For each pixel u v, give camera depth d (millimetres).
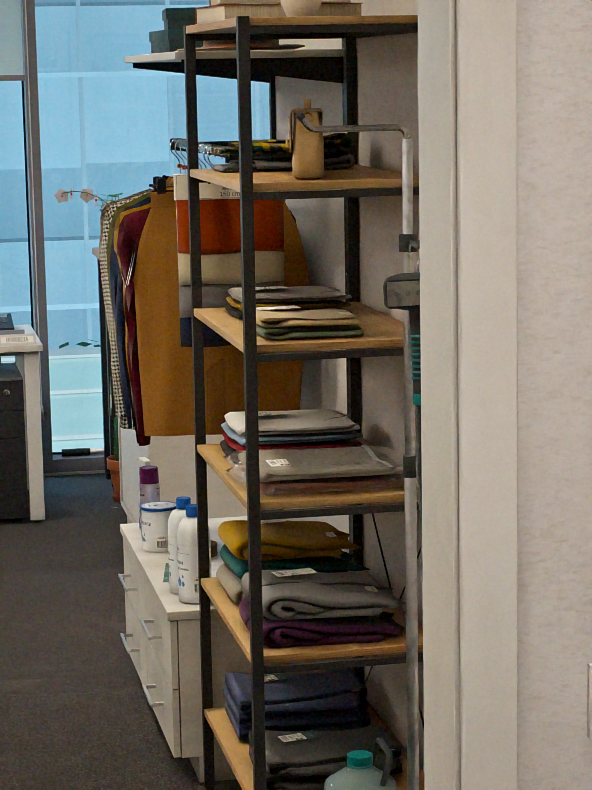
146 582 5532
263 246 5034
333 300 4794
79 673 6116
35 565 7481
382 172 4498
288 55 4908
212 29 4401
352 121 4900
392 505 4301
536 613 2062
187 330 5034
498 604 2038
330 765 4463
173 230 5167
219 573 4901
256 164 4601
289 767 4446
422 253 2090
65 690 5950
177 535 5128
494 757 2063
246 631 4511
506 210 1976
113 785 5146
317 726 4834
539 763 2089
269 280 5052
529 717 2078
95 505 8507
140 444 5402
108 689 5951
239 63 4086
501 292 1988
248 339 4178
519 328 2011
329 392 5390
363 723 4878
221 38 4807
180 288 5011
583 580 2067
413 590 4101
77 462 9173
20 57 8814
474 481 2013
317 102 5355
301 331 4302
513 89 1959
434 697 2134
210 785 5088
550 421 2033
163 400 5219
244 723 4784
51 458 9146
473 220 1971
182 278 5004
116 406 5789
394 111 4552
